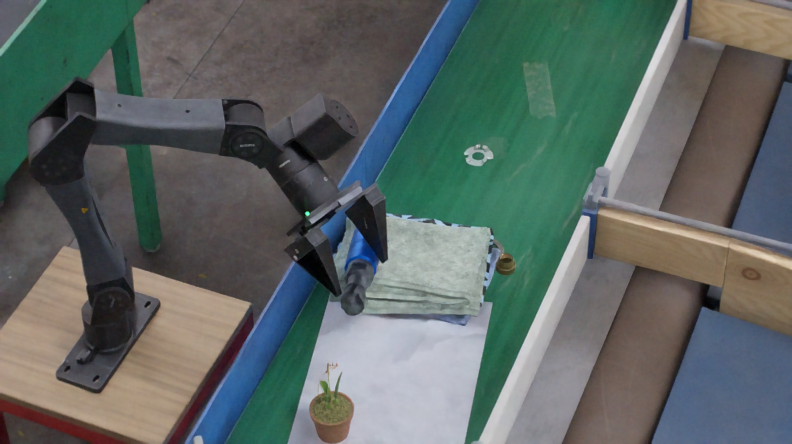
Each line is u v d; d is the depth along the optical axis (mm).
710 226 2737
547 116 3084
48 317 2768
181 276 4237
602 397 2676
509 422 2585
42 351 2720
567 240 2880
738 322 2819
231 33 4857
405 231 2825
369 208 2557
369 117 4615
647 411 2685
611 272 2844
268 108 4644
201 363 2701
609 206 2920
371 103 4652
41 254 4292
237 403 2623
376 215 2558
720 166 3027
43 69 3546
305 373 2695
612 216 2786
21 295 4200
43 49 3526
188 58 4787
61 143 2417
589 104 3105
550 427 2633
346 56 4783
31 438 3905
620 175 2947
